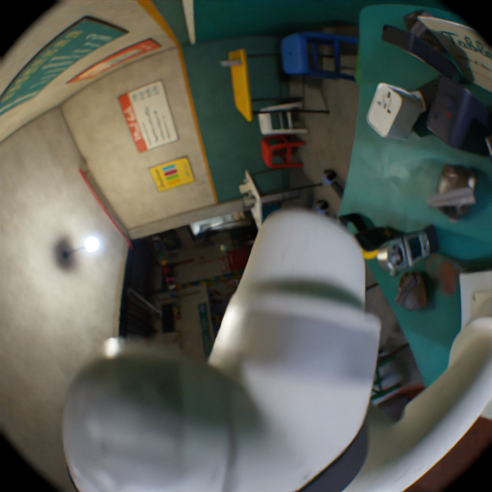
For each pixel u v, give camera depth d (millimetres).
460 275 166
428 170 205
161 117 1769
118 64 971
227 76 1596
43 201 1089
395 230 326
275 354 54
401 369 1069
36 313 822
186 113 1833
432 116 84
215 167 2494
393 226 330
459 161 140
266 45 1348
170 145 2084
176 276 6518
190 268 6672
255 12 530
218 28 812
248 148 2386
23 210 823
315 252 82
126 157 1999
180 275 6529
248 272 87
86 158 1769
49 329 913
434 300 238
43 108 708
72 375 944
